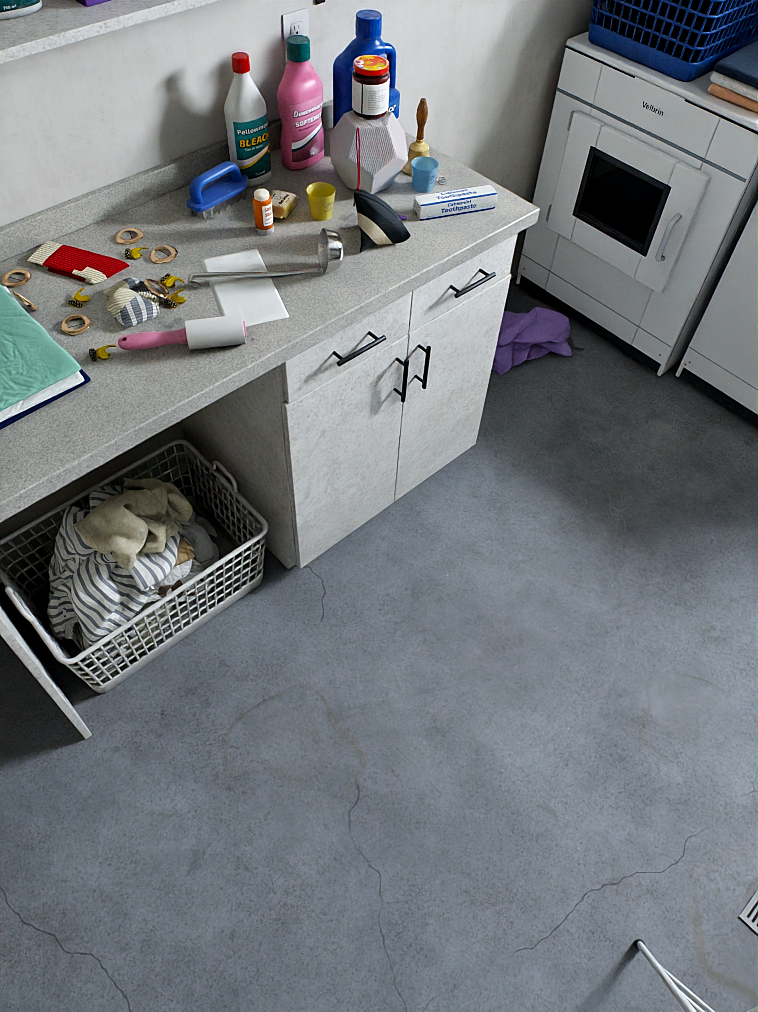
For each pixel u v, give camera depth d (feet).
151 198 5.298
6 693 6.132
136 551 5.571
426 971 5.075
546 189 8.369
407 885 5.398
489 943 5.192
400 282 4.847
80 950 5.059
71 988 4.922
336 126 5.211
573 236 8.319
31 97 4.378
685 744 6.106
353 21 5.596
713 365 8.153
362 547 7.139
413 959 5.116
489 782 5.865
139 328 4.484
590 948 5.194
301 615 6.680
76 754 5.861
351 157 5.109
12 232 4.750
